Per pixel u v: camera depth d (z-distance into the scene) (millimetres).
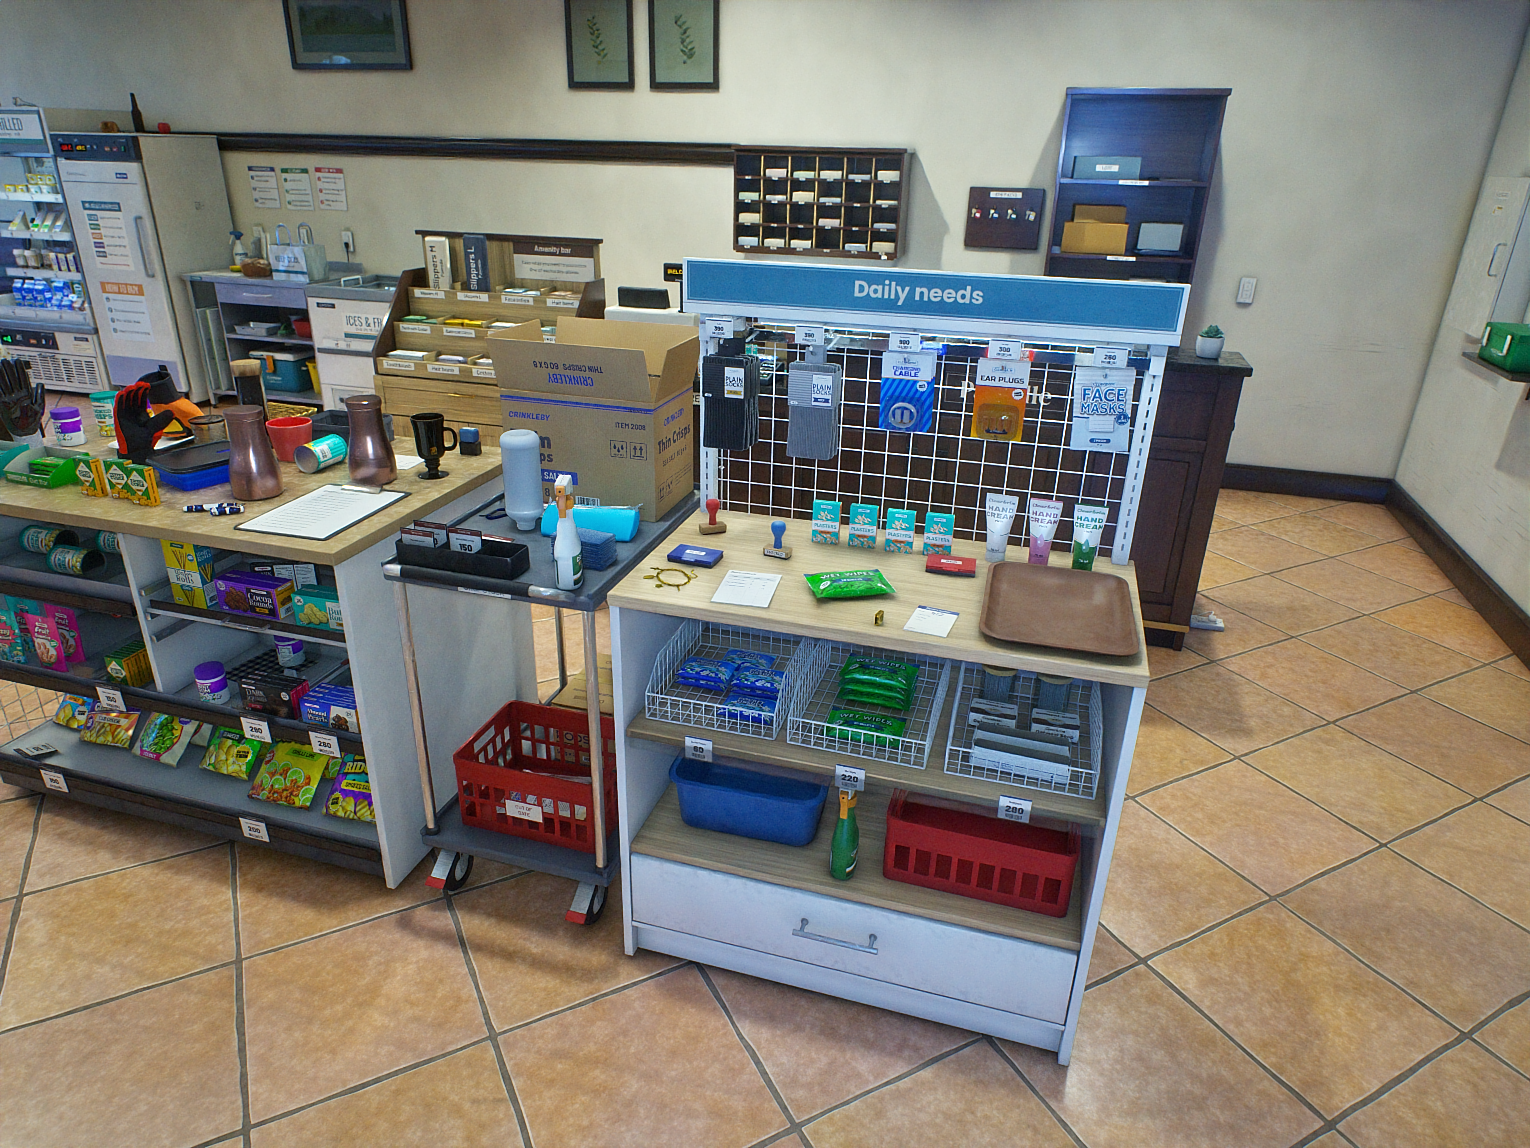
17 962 2122
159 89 6340
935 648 1650
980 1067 1929
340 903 2306
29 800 2636
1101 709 1825
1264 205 4814
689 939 2127
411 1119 1801
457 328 4131
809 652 2239
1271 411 5156
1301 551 4514
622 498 2288
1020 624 1711
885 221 5330
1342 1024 2044
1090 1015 2051
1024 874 1977
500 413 4046
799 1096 1861
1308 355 5007
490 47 5619
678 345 2182
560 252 4155
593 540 2005
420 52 5748
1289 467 5235
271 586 2205
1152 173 4892
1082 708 2037
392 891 2346
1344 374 4992
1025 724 1976
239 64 6111
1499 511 3919
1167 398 3237
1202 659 3520
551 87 5604
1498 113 4418
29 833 2512
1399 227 4688
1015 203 5115
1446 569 4282
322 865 2425
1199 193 4696
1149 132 4829
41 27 6419
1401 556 4483
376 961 2145
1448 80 4425
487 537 2130
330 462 2436
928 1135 1793
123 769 2557
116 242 6029
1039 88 4903
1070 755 1831
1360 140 4603
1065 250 4837
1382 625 3810
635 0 5296
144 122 6466
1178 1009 2071
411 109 5897
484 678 2595
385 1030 1980
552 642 3535
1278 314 4976
